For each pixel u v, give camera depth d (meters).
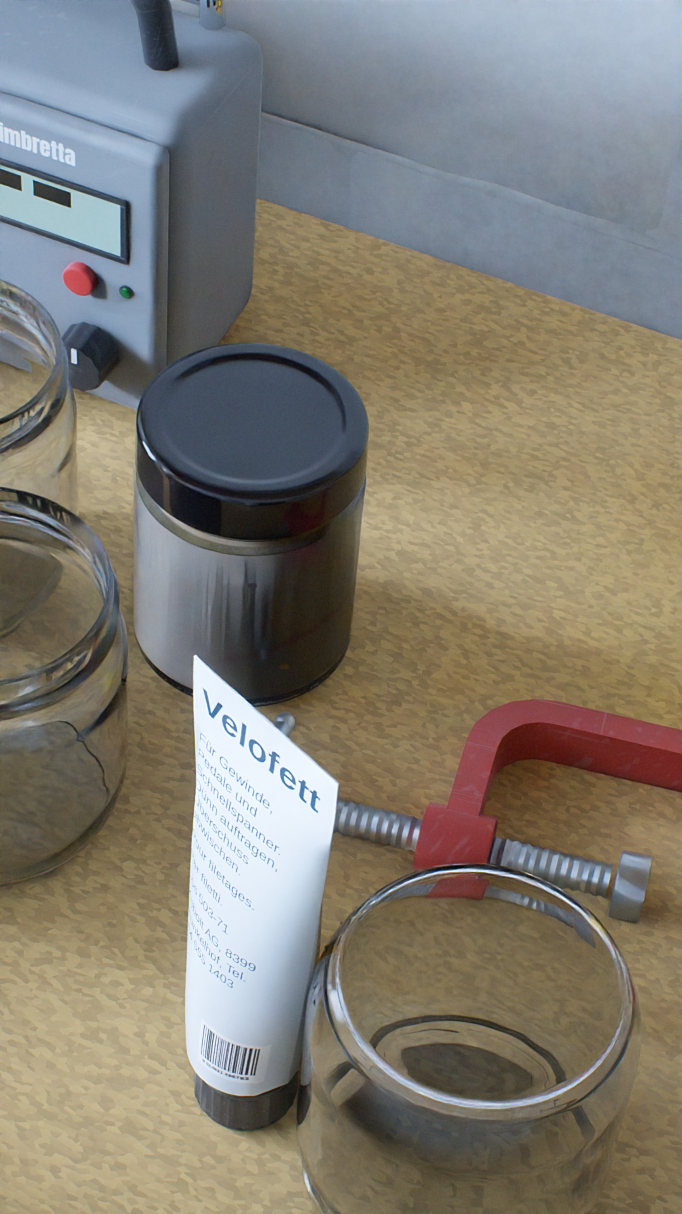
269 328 0.950
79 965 0.752
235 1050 0.681
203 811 0.645
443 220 1.027
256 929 0.645
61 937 0.759
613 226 0.993
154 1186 0.704
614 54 0.938
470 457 0.910
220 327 0.922
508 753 0.809
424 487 0.898
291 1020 0.673
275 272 0.972
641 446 0.919
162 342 0.880
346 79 1.000
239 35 0.863
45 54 0.848
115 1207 0.699
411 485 0.898
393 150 1.017
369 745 0.816
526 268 1.026
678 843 0.797
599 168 0.977
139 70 0.845
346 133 1.021
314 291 0.966
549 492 0.900
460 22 0.958
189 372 0.788
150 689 0.827
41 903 0.767
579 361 0.948
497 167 0.998
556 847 0.793
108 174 0.832
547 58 0.953
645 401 0.936
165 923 0.764
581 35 0.939
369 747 0.816
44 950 0.755
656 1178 0.716
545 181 0.993
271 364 0.794
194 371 0.789
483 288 0.973
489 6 0.948
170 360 0.897
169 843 0.785
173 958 0.756
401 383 0.934
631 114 0.954
